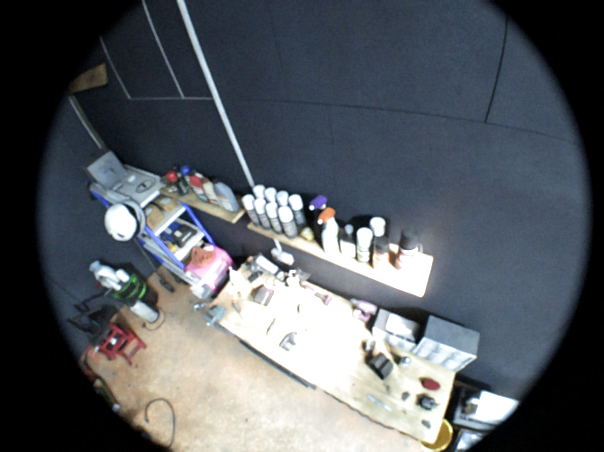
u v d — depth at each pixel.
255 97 0.973
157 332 2.916
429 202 0.909
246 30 0.775
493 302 1.107
